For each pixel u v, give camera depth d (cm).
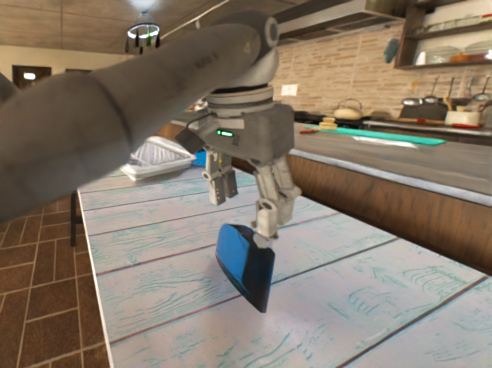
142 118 8.9
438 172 46.1
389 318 22.3
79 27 360.6
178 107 10.9
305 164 63.5
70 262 98.9
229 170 25.4
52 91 7.3
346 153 60.9
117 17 310.4
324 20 177.3
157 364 18.1
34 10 290.9
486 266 36.4
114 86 8.7
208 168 23.6
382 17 172.9
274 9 270.7
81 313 76.0
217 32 13.5
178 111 11.4
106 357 63.4
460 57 140.9
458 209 38.9
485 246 36.5
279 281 26.5
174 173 62.9
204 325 21.2
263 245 22.1
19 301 79.9
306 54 248.1
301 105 253.3
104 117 7.5
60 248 107.7
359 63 203.7
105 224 37.4
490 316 22.7
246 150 17.8
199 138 18.5
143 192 50.1
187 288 25.3
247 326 21.2
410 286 26.2
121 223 37.8
